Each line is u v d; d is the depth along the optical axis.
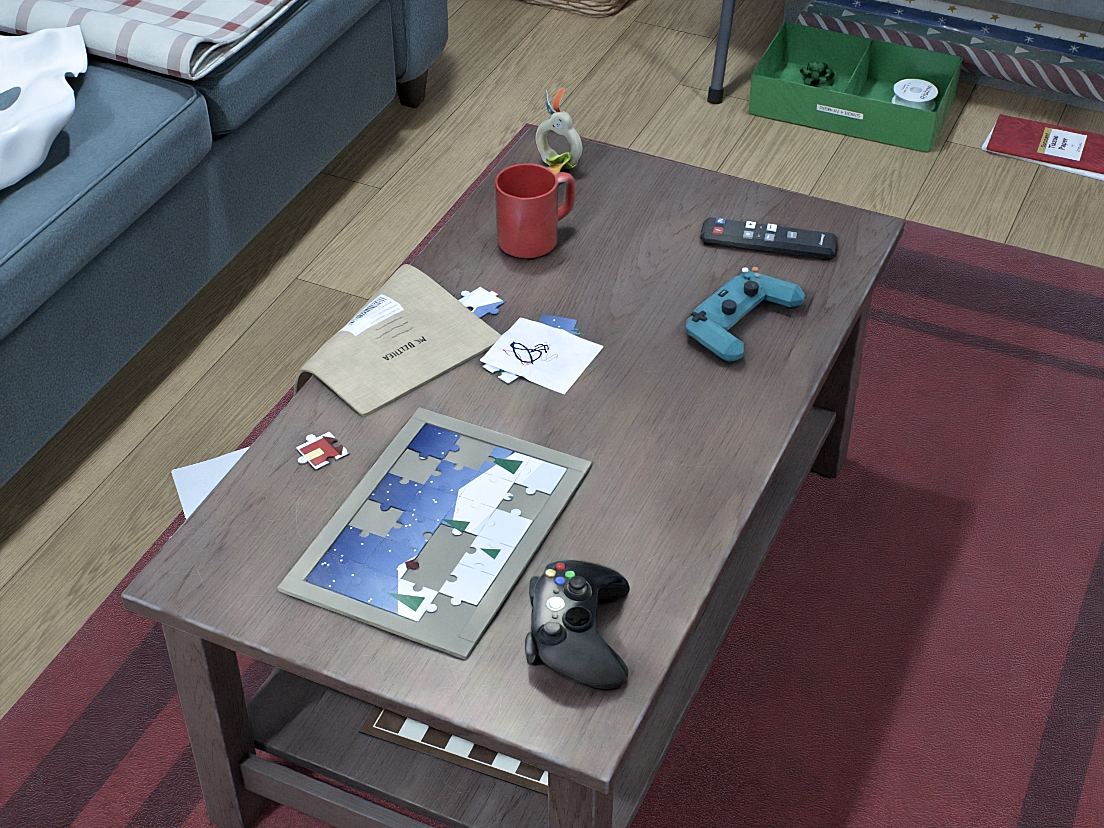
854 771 2.103
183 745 2.137
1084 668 2.225
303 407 1.972
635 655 1.691
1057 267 2.880
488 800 1.918
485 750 1.967
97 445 2.566
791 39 3.368
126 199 2.381
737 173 3.109
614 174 2.331
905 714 2.169
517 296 2.128
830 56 3.357
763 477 1.881
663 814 2.057
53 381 2.389
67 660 2.244
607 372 2.017
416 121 3.246
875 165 3.127
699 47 3.452
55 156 2.342
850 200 3.043
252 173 2.725
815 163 3.133
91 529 2.433
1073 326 2.761
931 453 2.534
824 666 2.229
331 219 3.005
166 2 2.630
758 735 2.145
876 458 2.527
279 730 1.993
